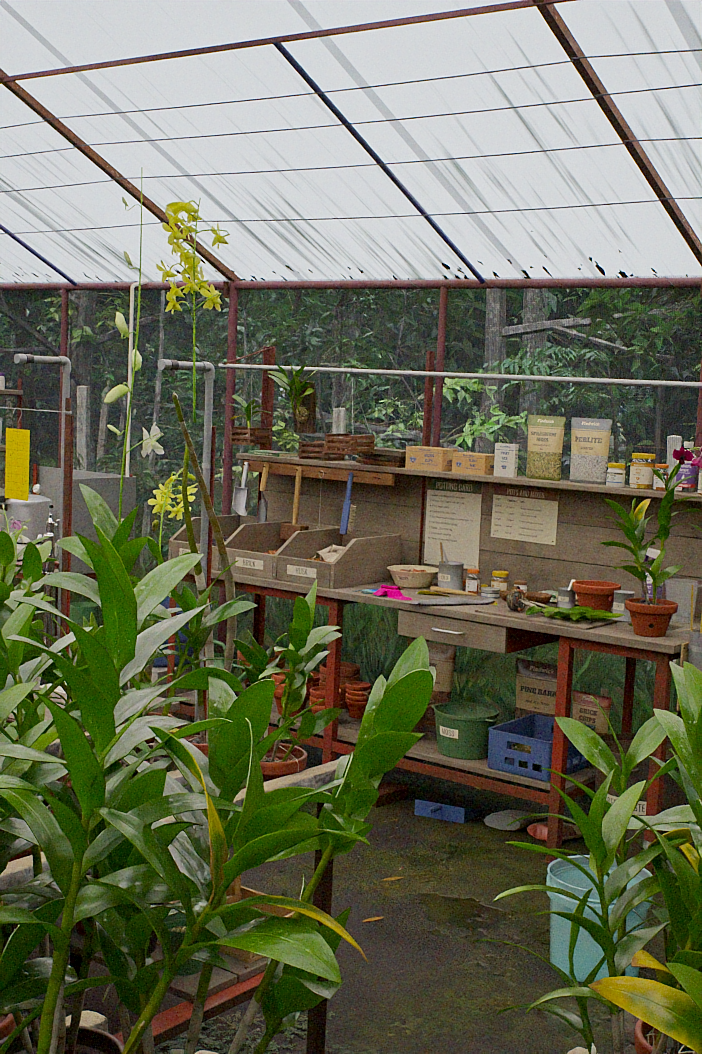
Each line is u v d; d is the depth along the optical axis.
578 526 5.425
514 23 4.155
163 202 6.089
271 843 1.385
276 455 6.140
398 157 5.085
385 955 4.070
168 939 1.425
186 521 3.192
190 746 1.672
